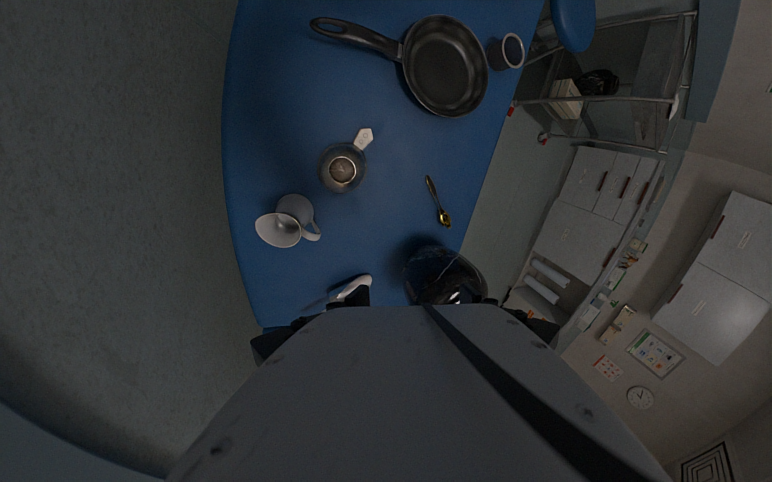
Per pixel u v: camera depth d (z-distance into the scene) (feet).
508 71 1.231
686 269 3.139
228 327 1.120
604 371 5.118
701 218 3.183
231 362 1.063
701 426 2.425
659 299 4.001
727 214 2.281
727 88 1.255
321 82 0.730
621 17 1.434
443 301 1.088
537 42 2.528
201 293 0.825
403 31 0.771
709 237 2.621
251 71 0.518
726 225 2.311
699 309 2.725
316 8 0.507
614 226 4.180
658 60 1.238
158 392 0.345
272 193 0.863
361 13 0.619
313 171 0.947
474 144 1.454
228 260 1.208
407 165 1.261
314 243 1.154
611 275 4.963
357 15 0.617
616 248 4.142
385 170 1.195
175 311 0.574
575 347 6.133
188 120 0.546
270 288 1.089
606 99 1.835
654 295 4.188
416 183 1.370
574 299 6.316
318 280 1.293
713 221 2.685
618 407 4.491
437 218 1.643
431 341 0.169
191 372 0.601
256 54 0.489
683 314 3.009
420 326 0.203
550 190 5.850
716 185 2.801
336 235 1.222
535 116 3.929
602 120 4.433
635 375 4.298
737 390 1.987
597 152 4.411
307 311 1.351
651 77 1.361
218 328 0.975
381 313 0.245
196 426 0.495
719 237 2.442
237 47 0.423
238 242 0.847
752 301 1.817
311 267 1.216
